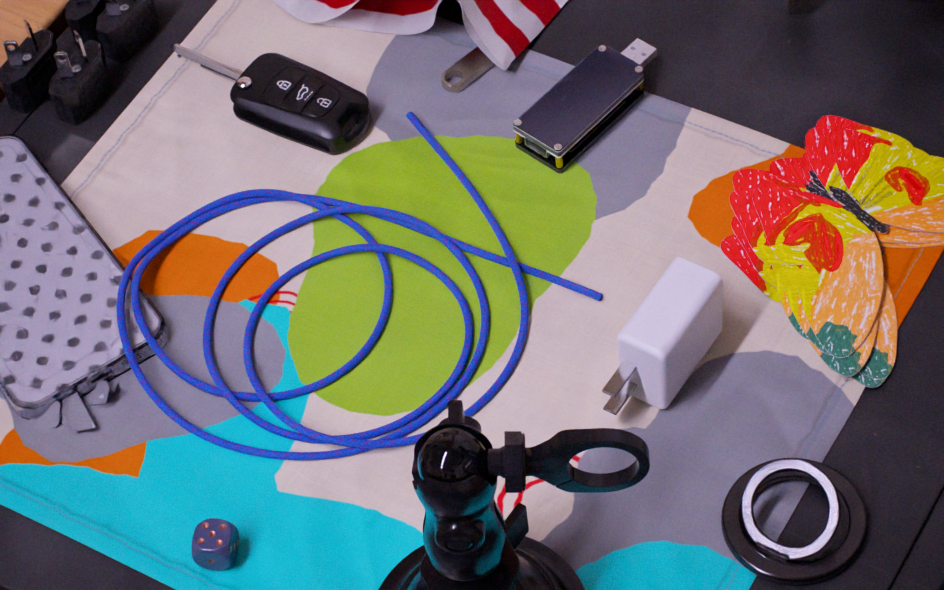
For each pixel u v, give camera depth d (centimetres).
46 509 98.6
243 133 110.5
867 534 94.7
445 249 105.2
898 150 105.9
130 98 112.6
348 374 101.5
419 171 108.1
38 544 97.7
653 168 107.1
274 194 107.2
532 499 96.9
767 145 107.3
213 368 101.6
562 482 84.6
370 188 107.8
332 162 108.9
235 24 114.8
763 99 109.1
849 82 109.3
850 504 95.0
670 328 96.4
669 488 96.7
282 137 109.9
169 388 101.9
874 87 109.0
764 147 107.3
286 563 96.0
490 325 102.5
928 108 108.0
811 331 100.2
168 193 108.6
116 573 96.5
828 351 99.5
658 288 97.7
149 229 107.4
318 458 98.7
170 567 96.4
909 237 103.2
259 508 97.8
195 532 95.3
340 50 113.2
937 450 96.8
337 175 108.4
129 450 100.1
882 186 104.7
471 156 108.4
